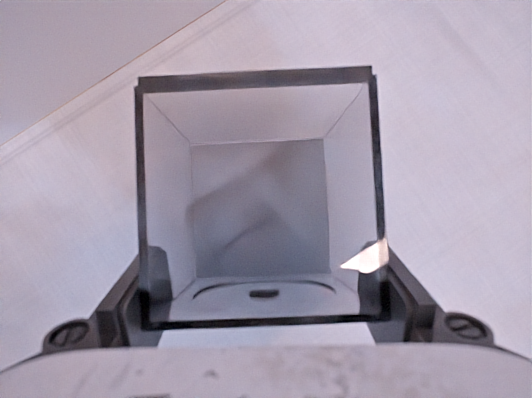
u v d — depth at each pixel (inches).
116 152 6.96
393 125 6.89
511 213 6.79
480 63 6.91
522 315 6.71
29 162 6.98
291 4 7.01
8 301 6.88
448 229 6.80
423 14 6.96
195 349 2.15
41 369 2.05
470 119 6.87
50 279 6.88
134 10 5.82
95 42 5.96
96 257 6.89
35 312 6.86
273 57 6.98
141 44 6.72
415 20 6.96
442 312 3.62
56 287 6.88
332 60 6.96
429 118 6.88
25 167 6.98
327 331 6.76
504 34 6.92
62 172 6.96
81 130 6.98
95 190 6.94
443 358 2.02
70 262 6.89
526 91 6.87
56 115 7.00
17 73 5.57
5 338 6.85
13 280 6.89
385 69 6.93
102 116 6.99
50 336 3.16
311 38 6.98
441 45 6.93
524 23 6.92
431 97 6.90
